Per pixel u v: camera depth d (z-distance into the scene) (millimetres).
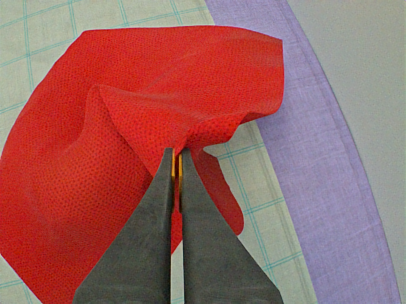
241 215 205
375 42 203
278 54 225
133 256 68
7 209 197
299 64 276
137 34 258
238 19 277
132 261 67
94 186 176
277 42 240
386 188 240
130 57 252
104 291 57
